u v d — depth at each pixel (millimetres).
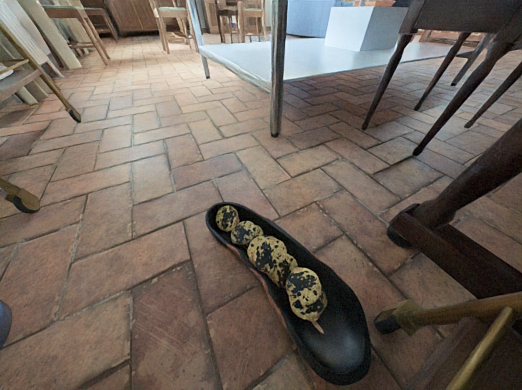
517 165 242
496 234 472
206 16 4340
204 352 306
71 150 744
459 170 664
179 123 929
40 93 1024
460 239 352
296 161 698
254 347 311
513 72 727
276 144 787
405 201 553
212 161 695
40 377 284
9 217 502
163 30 2215
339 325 321
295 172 651
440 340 319
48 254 427
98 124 915
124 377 284
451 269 350
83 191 576
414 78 1593
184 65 1923
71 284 381
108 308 350
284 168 668
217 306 355
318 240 457
